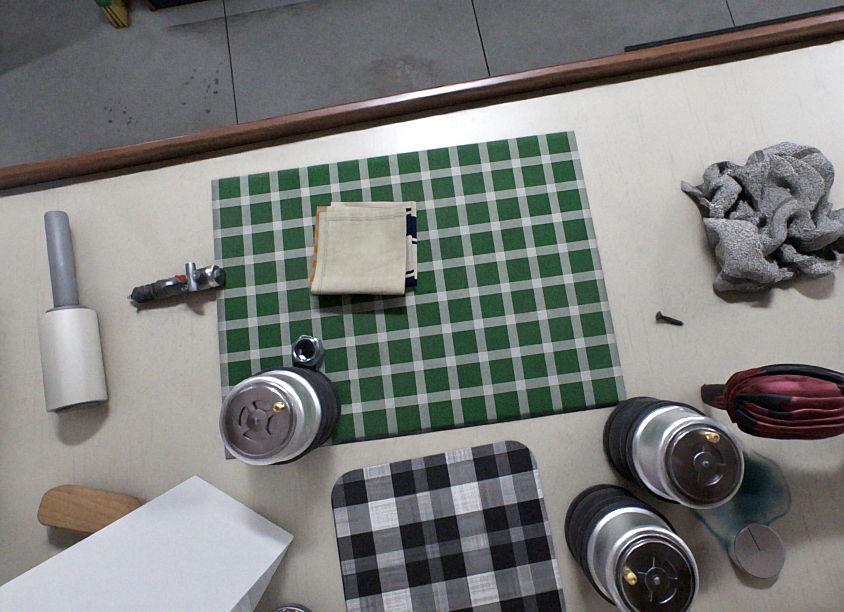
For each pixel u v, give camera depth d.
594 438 0.510
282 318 0.539
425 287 0.542
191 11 1.652
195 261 0.556
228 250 0.554
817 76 0.579
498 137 0.575
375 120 0.583
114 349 0.540
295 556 0.496
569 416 0.515
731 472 0.388
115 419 0.526
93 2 1.668
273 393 0.407
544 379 0.520
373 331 0.534
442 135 0.577
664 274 0.540
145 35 1.640
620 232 0.550
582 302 0.533
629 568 0.378
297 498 0.506
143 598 0.339
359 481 0.506
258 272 0.549
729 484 0.386
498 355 0.526
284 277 0.548
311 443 0.446
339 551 0.494
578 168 0.561
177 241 0.561
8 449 0.523
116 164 0.570
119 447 0.520
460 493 0.502
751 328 0.527
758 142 0.566
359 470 0.508
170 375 0.533
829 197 0.551
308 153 0.577
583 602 0.481
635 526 0.392
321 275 0.530
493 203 0.557
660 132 0.571
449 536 0.494
